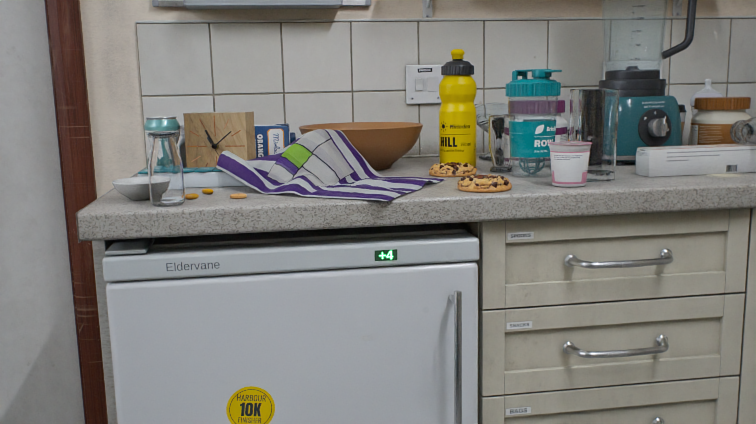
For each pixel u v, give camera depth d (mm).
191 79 1585
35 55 1636
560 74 1708
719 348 1227
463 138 1416
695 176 1252
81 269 1609
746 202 1157
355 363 1116
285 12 1600
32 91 1648
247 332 1082
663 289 1188
